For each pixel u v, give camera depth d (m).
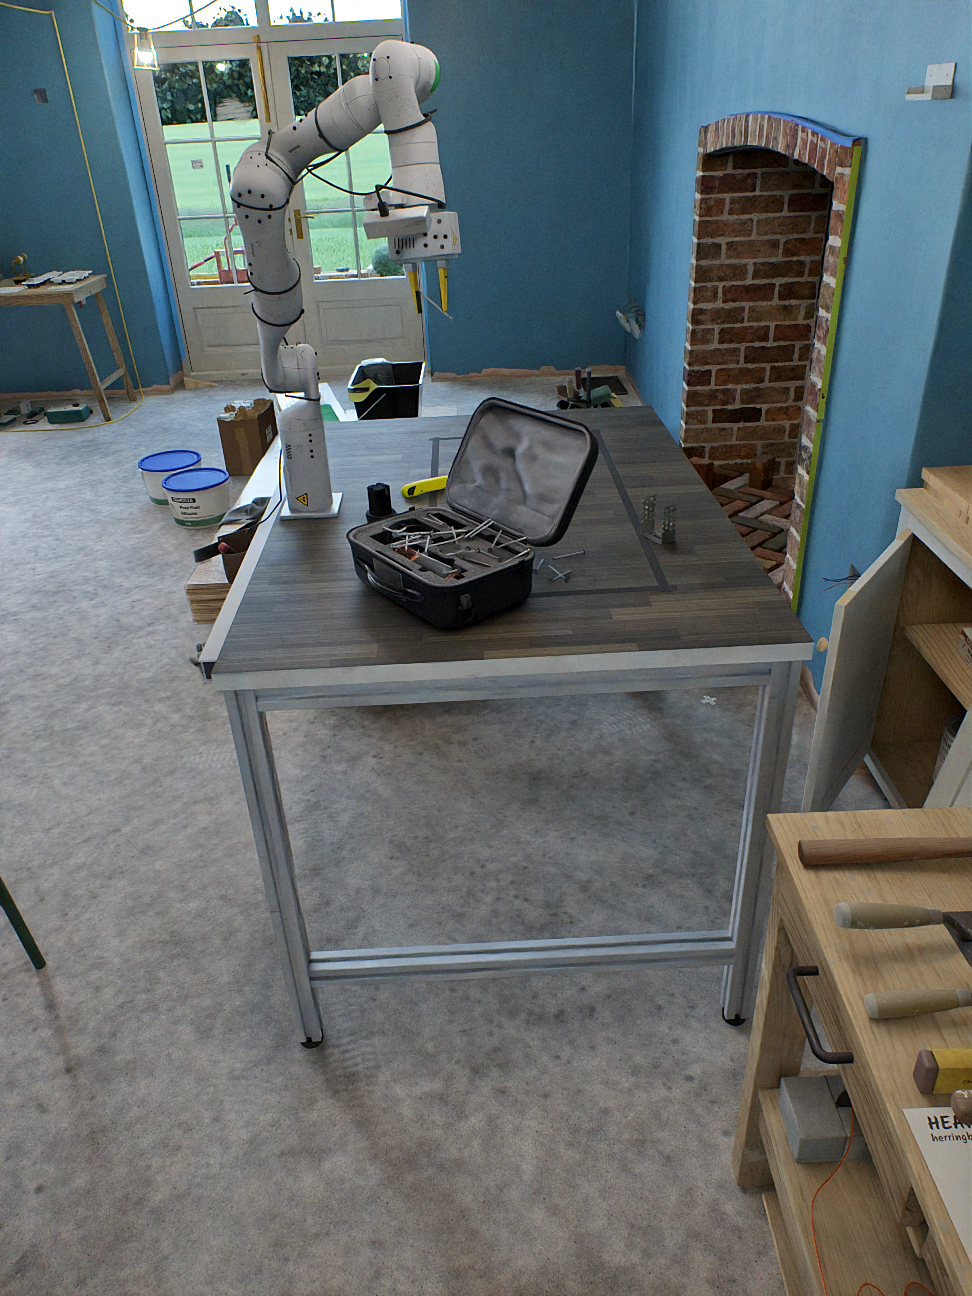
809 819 1.266
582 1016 1.941
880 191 2.248
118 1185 1.675
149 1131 1.762
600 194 5.920
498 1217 1.597
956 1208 0.817
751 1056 1.489
